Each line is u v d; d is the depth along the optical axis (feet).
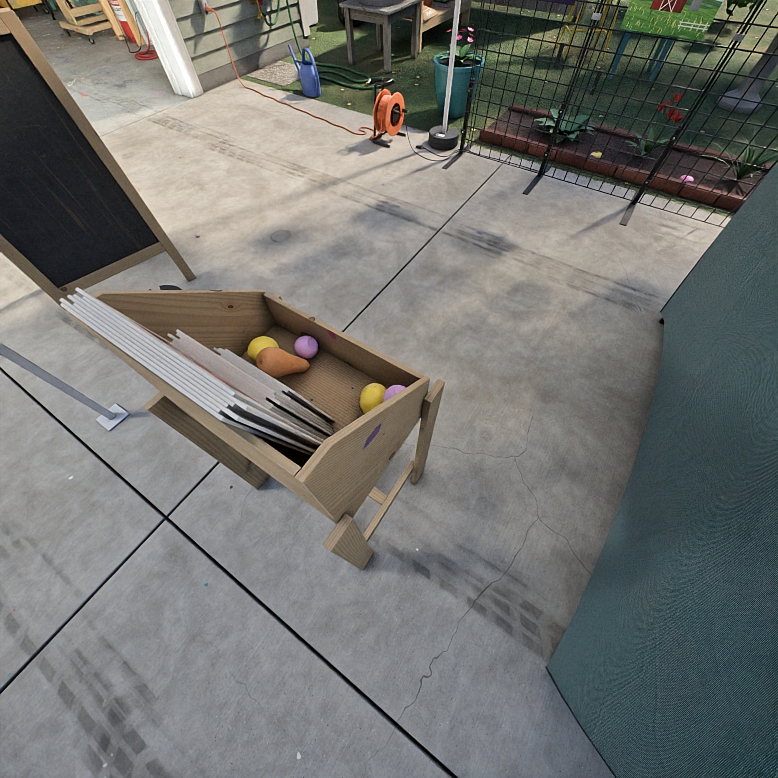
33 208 4.188
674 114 6.802
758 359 2.307
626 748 1.722
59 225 4.406
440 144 8.008
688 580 1.902
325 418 2.203
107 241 4.799
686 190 6.933
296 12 11.196
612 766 1.749
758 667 1.331
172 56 9.088
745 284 3.029
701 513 2.077
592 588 2.948
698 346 3.332
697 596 1.785
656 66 9.896
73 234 4.533
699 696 1.496
